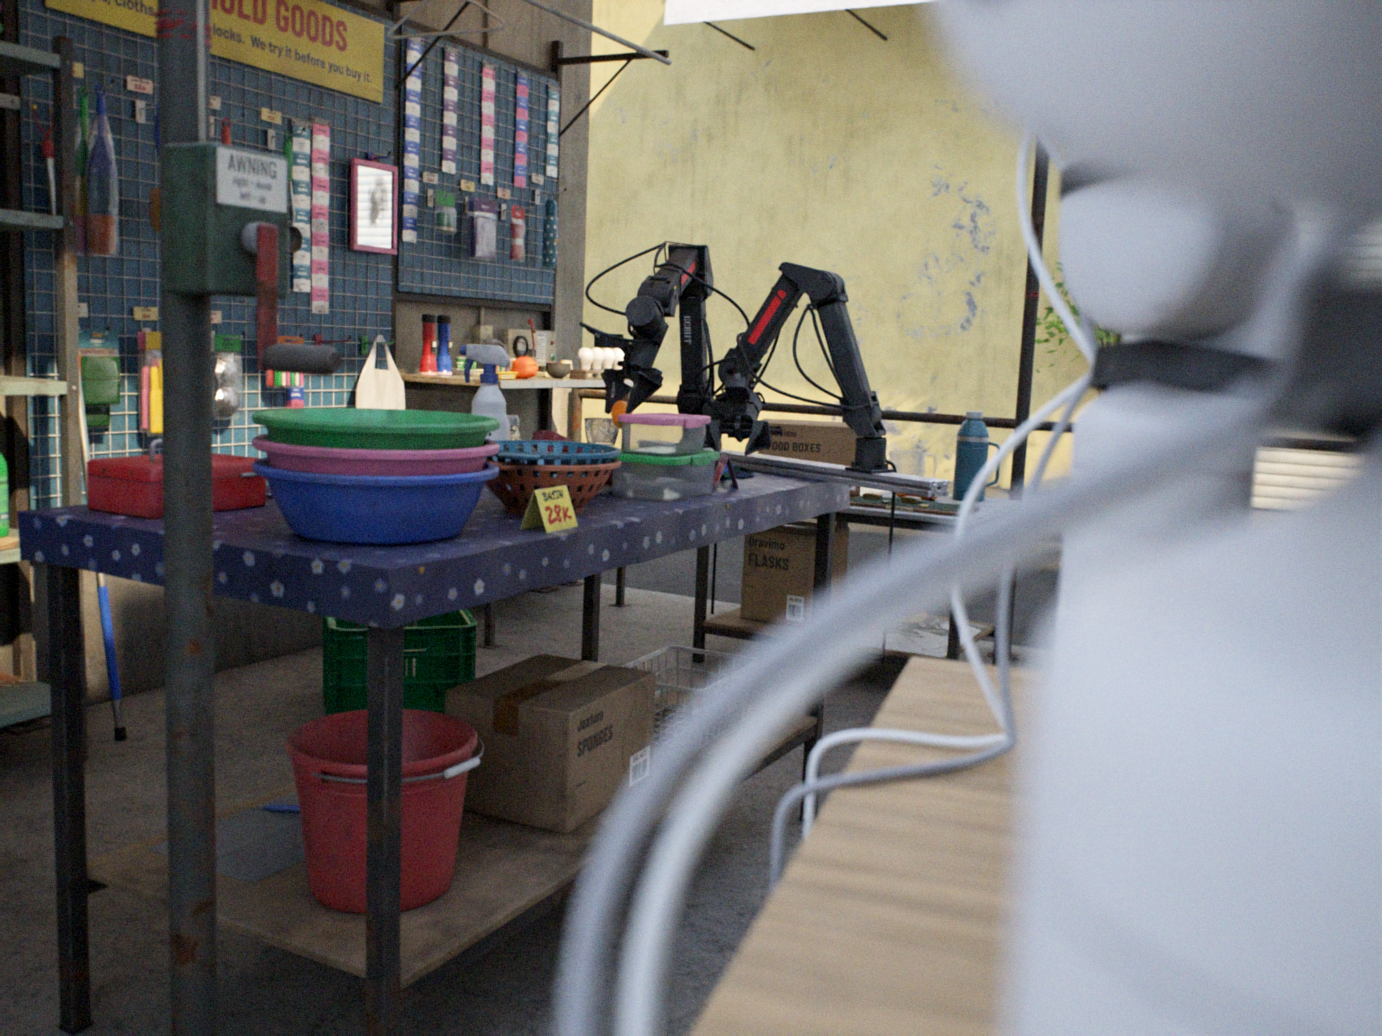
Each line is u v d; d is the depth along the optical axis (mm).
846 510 3735
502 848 1921
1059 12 106
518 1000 1936
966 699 823
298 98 3658
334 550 1483
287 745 1691
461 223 4375
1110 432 624
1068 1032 119
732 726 2578
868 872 542
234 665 3727
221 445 3534
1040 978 126
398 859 1485
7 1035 1774
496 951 2087
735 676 208
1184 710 107
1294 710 100
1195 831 104
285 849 1877
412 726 1868
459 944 1614
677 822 219
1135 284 595
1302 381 119
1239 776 101
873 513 3696
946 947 476
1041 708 130
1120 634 121
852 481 2454
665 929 221
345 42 3788
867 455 2425
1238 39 92
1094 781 115
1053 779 124
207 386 1255
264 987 1938
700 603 4016
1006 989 446
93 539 1621
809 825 744
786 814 647
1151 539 616
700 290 2675
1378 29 87
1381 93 93
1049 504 180
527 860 1881
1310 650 104
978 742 710
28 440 3023
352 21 3805
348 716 1842
